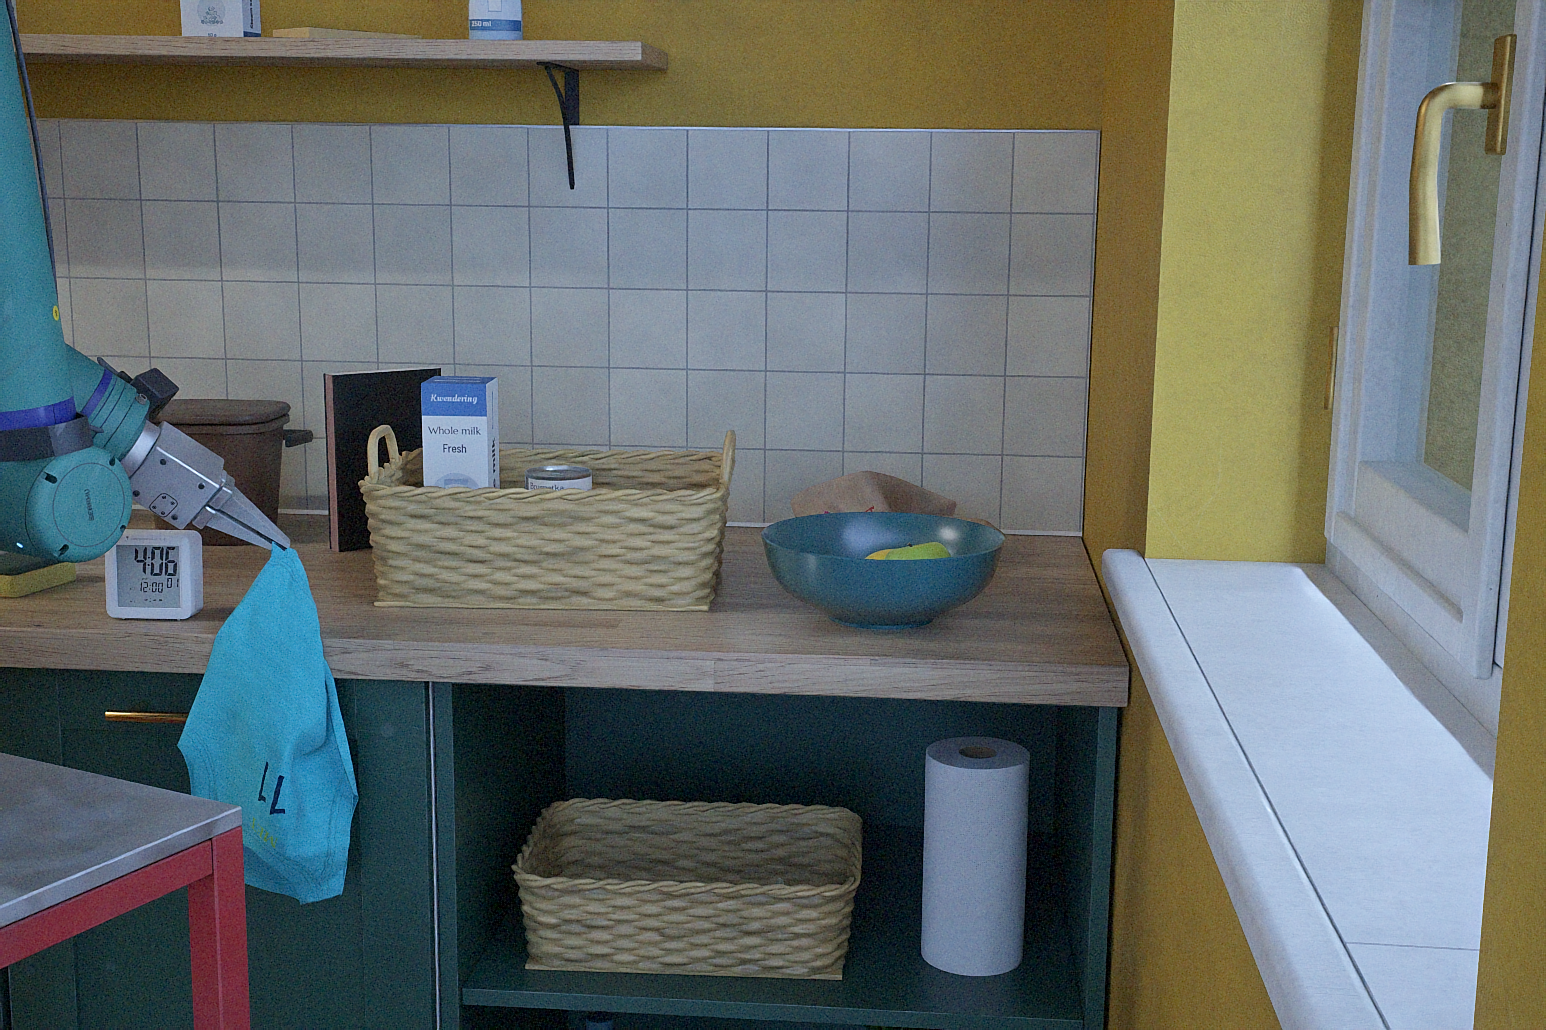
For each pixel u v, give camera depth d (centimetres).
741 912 189.5
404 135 226.6
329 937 186.3
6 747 184.7
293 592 177.4
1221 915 115.3
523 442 232.6
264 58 210.1
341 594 193.1
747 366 228.1
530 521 184.8
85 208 232.1
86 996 190.0
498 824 202.8
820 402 228.1
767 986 189.8
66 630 177.5
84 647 177.6
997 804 189.4
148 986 189.2
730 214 224.7
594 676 173.4
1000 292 223.5
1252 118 153.6
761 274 225.8
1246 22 152.2
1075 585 201.1
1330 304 155.9
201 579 183.3
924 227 222.8
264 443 215.6
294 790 174.2
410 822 182.3
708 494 184.3
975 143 220.4
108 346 235.2
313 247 230.3
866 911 209.1
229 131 228.5
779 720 235.4
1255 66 152.8
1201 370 157.9
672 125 224.2
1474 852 92.3
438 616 184.1
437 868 185.9
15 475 148.9
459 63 213.7
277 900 186.0
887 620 178.8
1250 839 93.3
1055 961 196.6
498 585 186.9
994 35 218.7
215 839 142.3
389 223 228.8
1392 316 145.4
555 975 191.8
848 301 225.4
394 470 199.6
